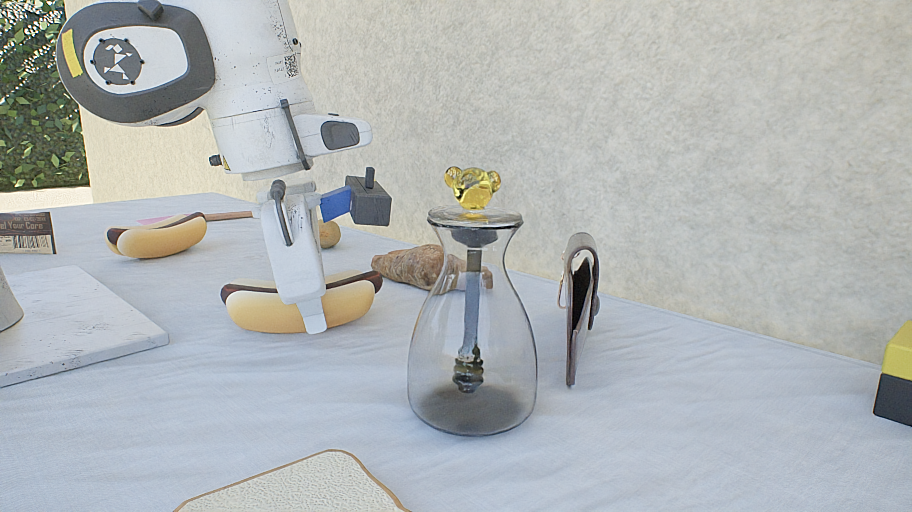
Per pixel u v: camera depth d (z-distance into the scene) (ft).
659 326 1.901
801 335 1.877
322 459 1.107
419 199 3.172
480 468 1.156
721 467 1.164
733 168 1.948
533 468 1.157
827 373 1.576
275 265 1.480
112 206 3.982
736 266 1.992
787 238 1.861
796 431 1.295
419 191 3.161
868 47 1.630
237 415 1.344
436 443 1.239
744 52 1.865
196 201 4.204
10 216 2.661
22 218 2.663
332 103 3.642
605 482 1.116
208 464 1.162
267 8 1.519
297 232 1.483
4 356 1.549
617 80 2.204
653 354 1.688
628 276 2.305
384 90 3.242
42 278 2.228
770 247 1.903
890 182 1.643
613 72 2.210
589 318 1.619
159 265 2.564
